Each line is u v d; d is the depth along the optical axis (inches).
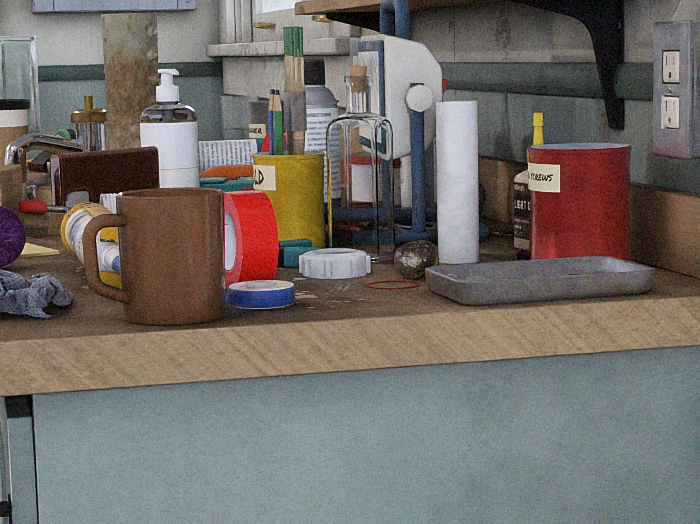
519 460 49.25
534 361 48.94
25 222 75.28
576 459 49.73
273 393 47.00
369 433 47.91
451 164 56.91
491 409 48.79
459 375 48.39
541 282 48.10
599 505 50.13
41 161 108.24
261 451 47.14
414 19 84.97
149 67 86.66
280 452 47.29
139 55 86.19
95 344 44.31
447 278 48.56
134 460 46.22
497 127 72.97
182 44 142.15
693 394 50.45
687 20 50.53
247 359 45.45
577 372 49.35
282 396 47.08
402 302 48.85
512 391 48.89
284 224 60.08
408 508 48.54
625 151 53.83
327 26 110.49
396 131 63.06
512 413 48.99
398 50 62.64
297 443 47.39
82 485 45.93
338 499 47.94
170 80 79.46
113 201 67.43
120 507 46.30
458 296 47.88
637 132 58.07
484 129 74.78
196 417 46.51
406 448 48.27
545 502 49.65
